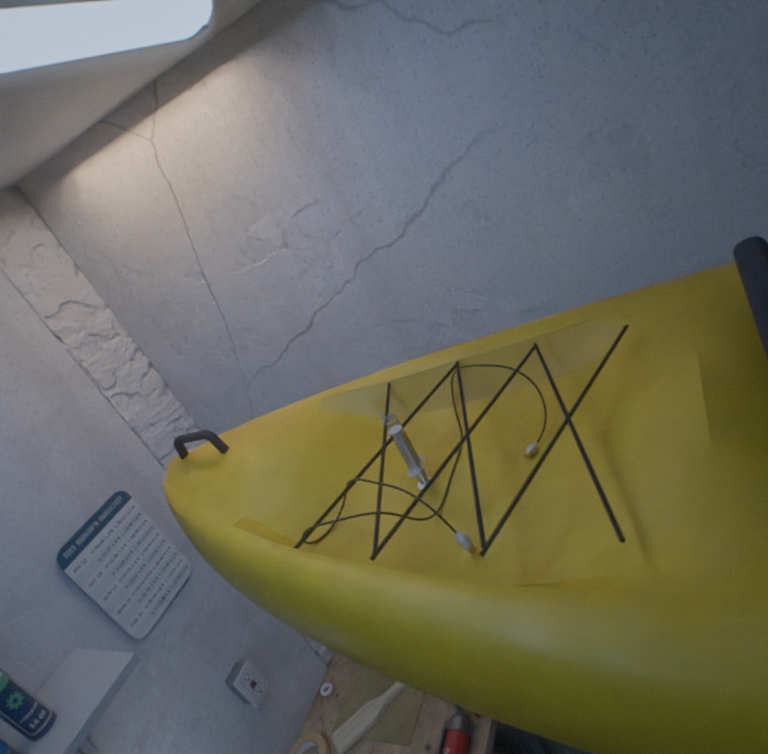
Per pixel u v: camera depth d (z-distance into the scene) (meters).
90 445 1.316
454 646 0.493
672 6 0.730
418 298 1.111
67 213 1.286
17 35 0.471
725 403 0.568
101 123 1.116
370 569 0.592
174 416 1.532
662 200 0.866
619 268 0.948
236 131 1.031
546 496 0.677
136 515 1.365
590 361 0.828
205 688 1.452
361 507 0.815
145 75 0.956
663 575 0.455
